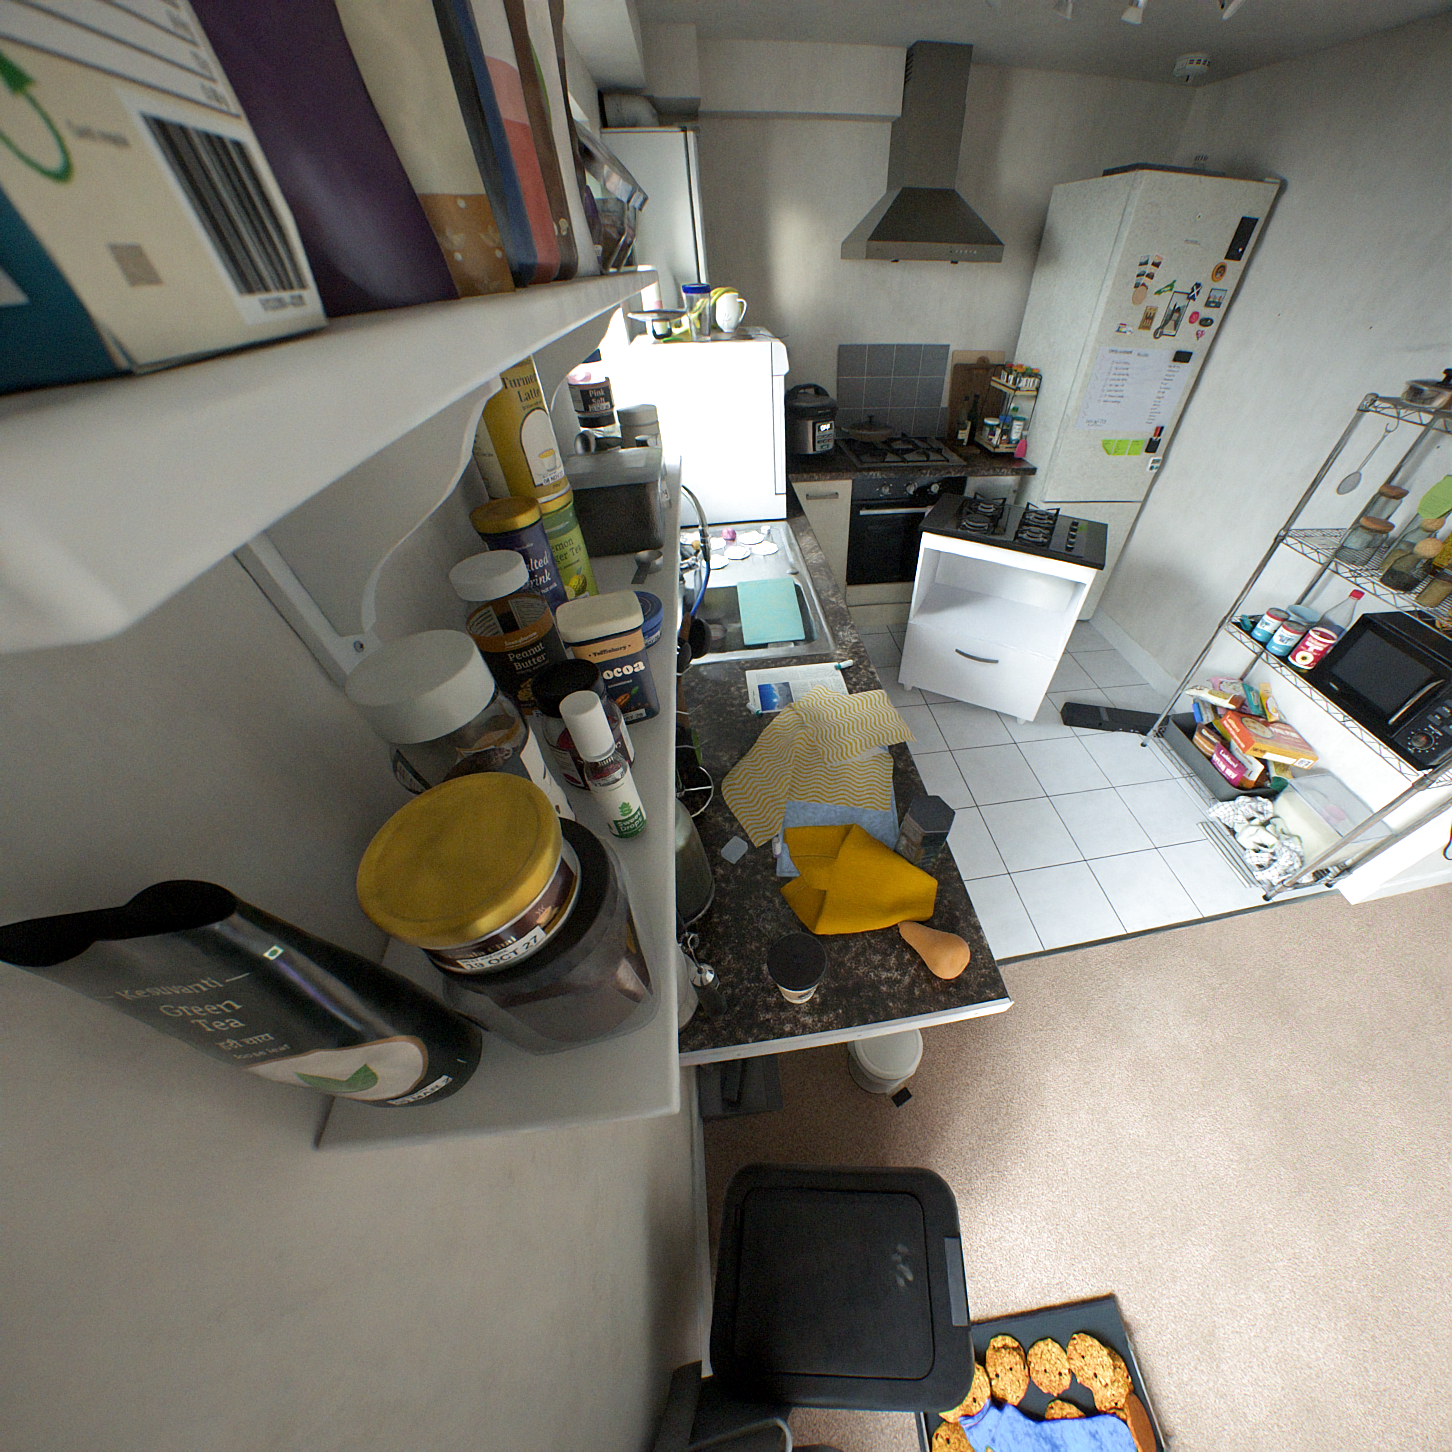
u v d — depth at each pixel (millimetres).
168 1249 173
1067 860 1970
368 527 255
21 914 148
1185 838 2031
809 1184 824
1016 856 1987
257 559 243
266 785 249
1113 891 1873
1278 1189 1238
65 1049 154
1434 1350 1013
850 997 761
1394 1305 1069
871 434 2537
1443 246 1306
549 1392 418
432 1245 315
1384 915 1772
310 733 281
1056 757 2350
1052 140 1978
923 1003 753
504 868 190
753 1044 714
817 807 1002
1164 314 1930
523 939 200
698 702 1222
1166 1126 1352
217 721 225
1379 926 1742
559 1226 497
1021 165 2030
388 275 122
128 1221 163
